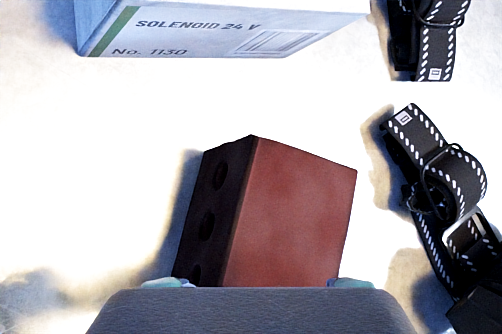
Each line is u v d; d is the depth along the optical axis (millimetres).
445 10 319
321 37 271
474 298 294
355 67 325
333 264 248
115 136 268
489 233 337
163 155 276
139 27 230
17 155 251
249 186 235
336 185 252
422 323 326
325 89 316
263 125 299
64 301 252
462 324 305
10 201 248
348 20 249
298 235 242
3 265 244
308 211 245
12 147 250
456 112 351
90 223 260
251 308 61
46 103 257
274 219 238
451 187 302
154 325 57
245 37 259
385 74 333
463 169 308
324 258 246
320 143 311
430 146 318
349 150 318
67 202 257
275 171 240
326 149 312
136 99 274
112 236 263
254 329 56
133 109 273
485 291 294
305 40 274
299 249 241
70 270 255
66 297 253
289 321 58
